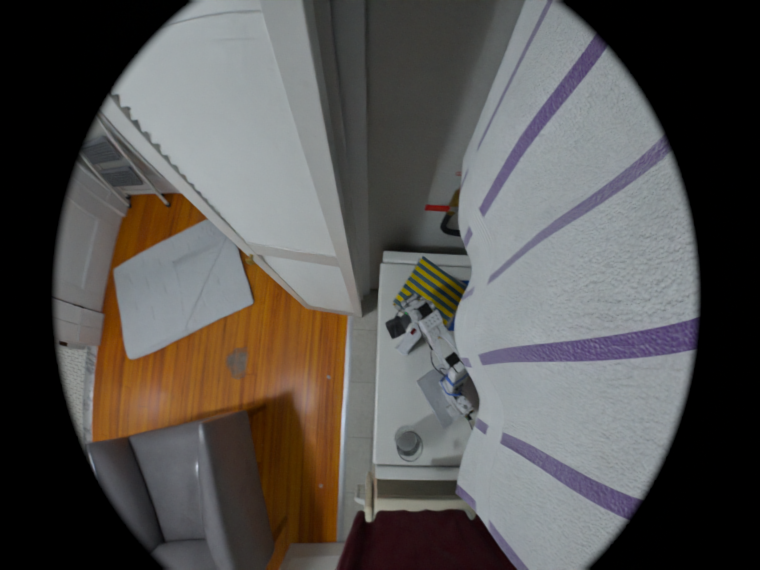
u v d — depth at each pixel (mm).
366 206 847
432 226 1036
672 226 78
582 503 123
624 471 103
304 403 1763
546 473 160
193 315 1801
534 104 163
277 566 1555
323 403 1765
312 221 665
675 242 76
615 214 108
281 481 1664
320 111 347
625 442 105
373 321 1874
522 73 179
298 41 261
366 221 935
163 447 1251
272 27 248
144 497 1150
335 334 1853
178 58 288
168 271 1860
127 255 1942
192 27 252
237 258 1907
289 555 1455
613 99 112
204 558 1028
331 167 453
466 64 456
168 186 1981
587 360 117
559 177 164
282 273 1143
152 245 1960
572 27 118
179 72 312
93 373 1756
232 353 1816
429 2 364
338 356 1825
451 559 436
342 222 629
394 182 798
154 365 1786
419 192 838
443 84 499
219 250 1889
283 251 874
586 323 114
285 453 1699
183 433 1291
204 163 495
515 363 181
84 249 1661
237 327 1851
